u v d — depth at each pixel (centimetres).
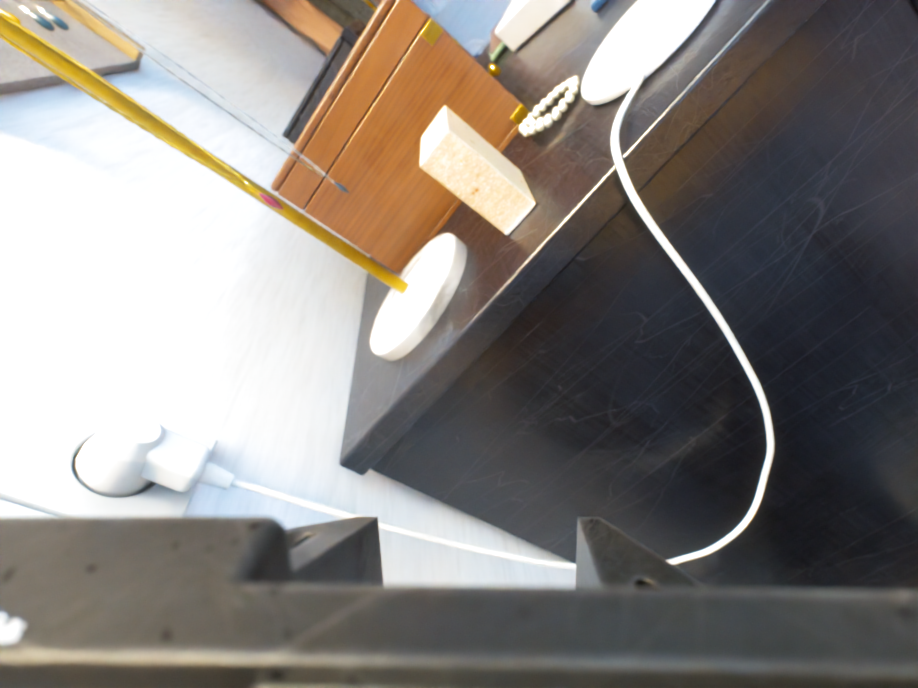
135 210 42.8
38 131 41.9
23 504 21.8
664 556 45.8
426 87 38.4
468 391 33.2
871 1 22.6
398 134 40.0
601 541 8.4
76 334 30.5
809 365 34.3
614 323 31.1
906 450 40.2
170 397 31.7
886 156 26.6
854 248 29.6
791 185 27.1
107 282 35.1
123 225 40.5
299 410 38.5
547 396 34.0
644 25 28.7
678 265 26.8
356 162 40.8
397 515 37.4
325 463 36.4
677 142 24.5
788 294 31.0
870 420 37.9
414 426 34.5
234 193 56.7
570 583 45.7
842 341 33.4
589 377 33.4
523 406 34.3
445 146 27.9
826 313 32.0
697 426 36.8
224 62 89.4
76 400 26.4
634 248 28.4
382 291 50.1
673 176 26.3
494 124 40.3
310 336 46.5
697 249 28.8
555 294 29.6
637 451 37.7
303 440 36.6
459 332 29.8
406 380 32.7
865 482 42.0
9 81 42.0
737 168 26.3
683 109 23.7
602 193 25.6
